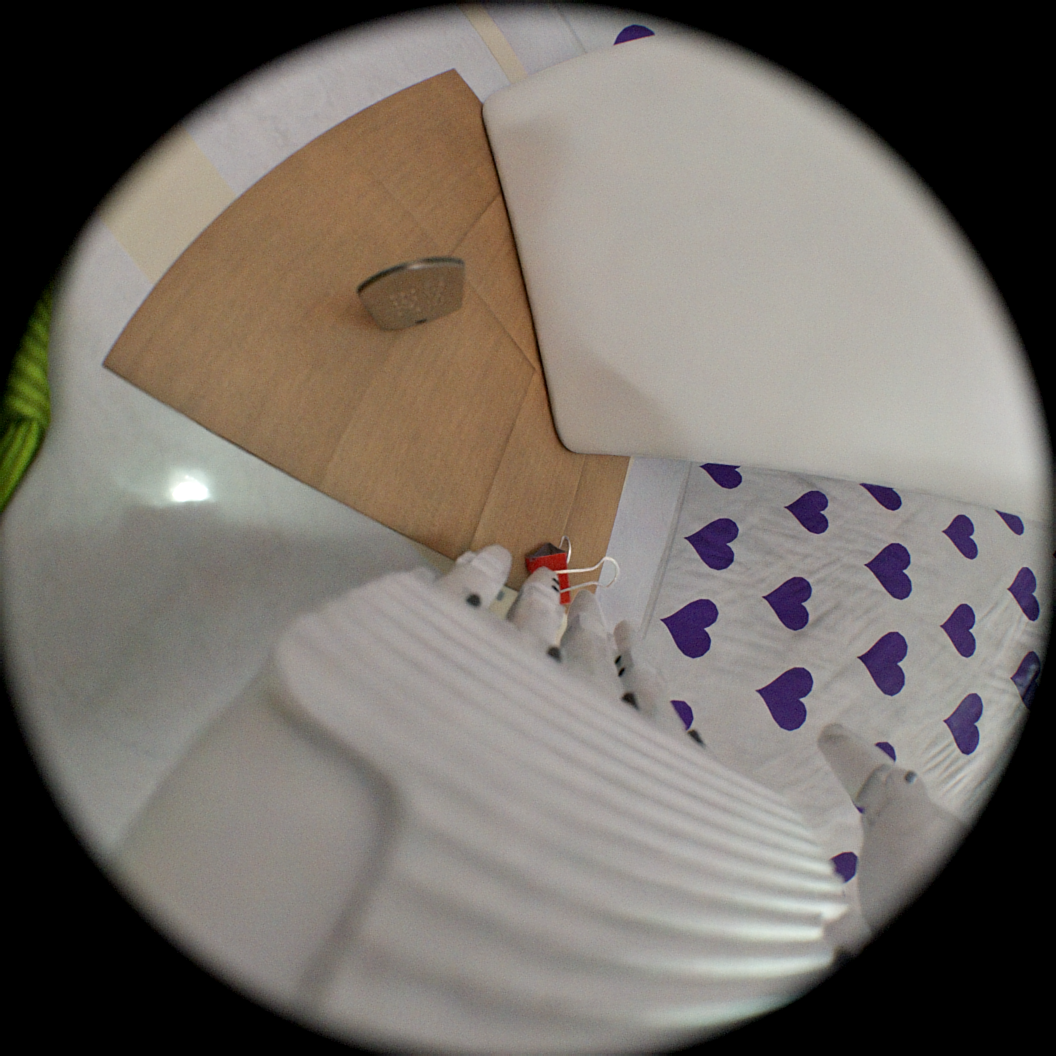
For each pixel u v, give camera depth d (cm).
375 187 9.5
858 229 7.3
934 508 30.9
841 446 12.3
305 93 6.0
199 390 7.2
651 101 8.2
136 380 5.7
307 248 8.5
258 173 6.5
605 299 15.1
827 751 7.6
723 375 14.0
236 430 8.3
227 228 6.3
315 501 11.2
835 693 28.9
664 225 11.7
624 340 15.7
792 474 43.8
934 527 30.1
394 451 12.9
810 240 8.8
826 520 38.5
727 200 9.7
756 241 10.1
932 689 22.8
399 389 12.6
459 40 9.1
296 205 7.7
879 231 6.8
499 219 14.8
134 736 6.3
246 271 7.3
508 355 17.1
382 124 8.6
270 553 10.1
